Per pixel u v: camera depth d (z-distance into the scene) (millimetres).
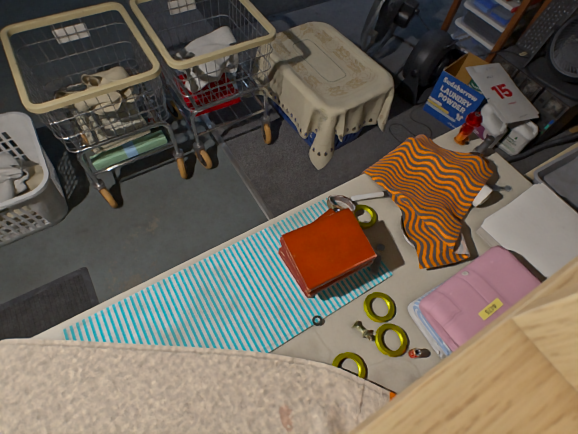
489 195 766
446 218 726
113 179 1824
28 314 1450
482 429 140
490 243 744
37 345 594
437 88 2072
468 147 894
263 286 670
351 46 1869
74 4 2596
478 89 2014
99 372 575
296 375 593
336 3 2817
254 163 1934
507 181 845
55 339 604
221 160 1931
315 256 610
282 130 2073
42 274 1546
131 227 1689
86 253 1608
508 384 150
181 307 641
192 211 1755
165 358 591
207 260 690
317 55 1857
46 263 1572
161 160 1906
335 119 1640
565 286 175
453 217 735
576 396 149
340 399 577
